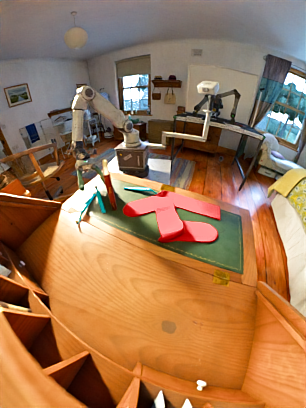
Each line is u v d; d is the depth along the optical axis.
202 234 0.377
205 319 0.215
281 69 0.989
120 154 0.793
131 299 0.259
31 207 0.356
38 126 2.264
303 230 0.777
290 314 0.112
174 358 0.162
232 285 0.262
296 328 0.085
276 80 1.190
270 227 1.233
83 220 0.432
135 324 0.218
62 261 0.320
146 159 0.840
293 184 0.983
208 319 0.214
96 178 0.628
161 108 2.835
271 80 1.243
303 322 0.080
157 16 0.840
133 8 0.666
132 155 0.783
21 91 1.517
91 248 0.355
